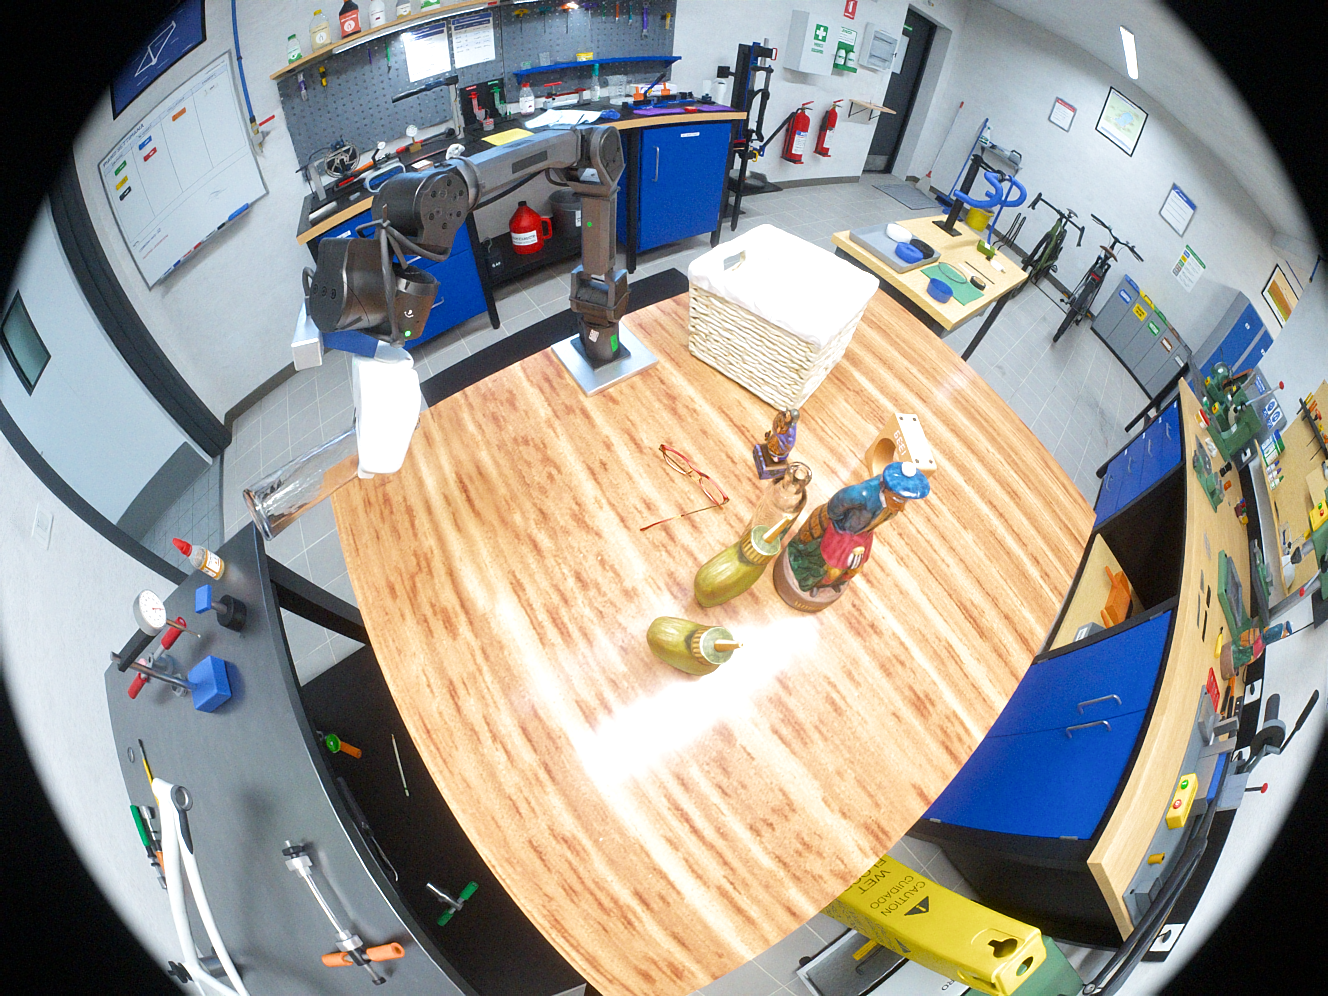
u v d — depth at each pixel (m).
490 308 1.832
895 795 0.470
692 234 2.198
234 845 0.266
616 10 1.242
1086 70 1.146
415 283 0.293
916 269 1.089
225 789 0.315
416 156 1.213
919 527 0.681
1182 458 0.919
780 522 0.453
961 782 0.930
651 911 0.387
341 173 1.053
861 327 0.931
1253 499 0.638
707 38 1.617
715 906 0.394
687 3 1.349
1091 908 0.302
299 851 0.299
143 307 0.758
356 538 0.604
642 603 0.596
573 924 0.367
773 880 0.413
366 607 0.552
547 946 0.654
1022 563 0.657
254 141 0.740
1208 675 0.387
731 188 2.311
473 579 0.593
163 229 0.637
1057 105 1.768
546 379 0.782
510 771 0.470
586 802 0.460
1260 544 0.507
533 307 2.044
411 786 0.832
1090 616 1.168
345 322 0.244
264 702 0.413
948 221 1.295
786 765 0.496
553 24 1.186
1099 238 2.344
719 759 0.499
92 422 0.624
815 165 3.004
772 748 0.508
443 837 0.777
